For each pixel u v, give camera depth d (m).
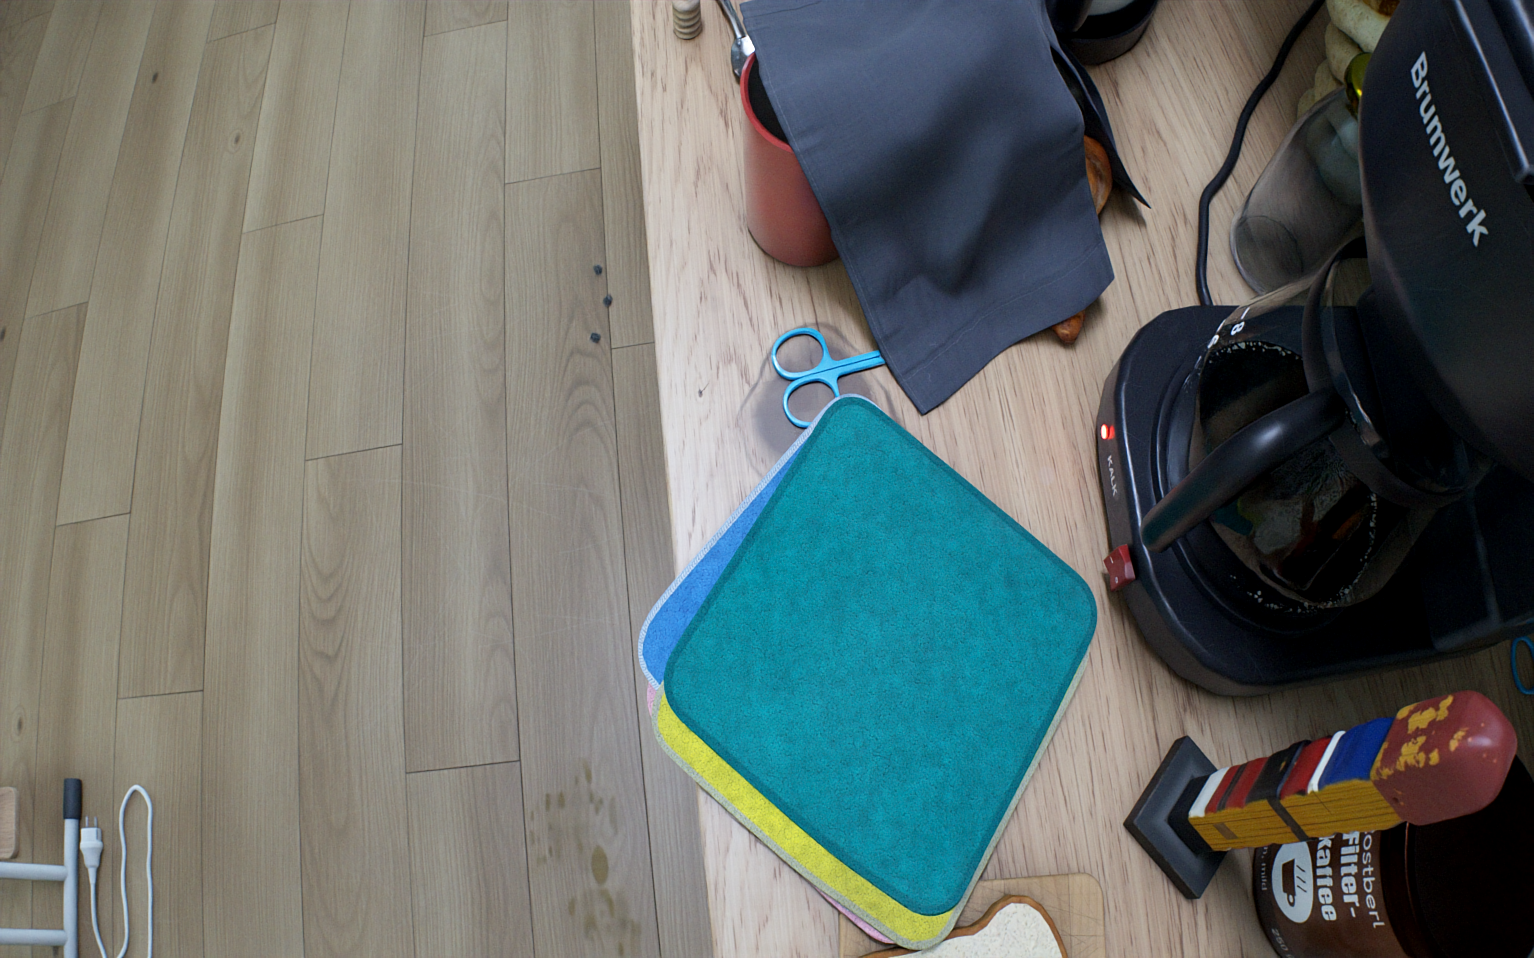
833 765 0.438
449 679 1.360
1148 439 0.456
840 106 0.433
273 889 1.248
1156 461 0.447
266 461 1.469
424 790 1.305
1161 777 0.428
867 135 0.435
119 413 1.496
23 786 1.272
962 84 0.423
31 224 1.641
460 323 1.554
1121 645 0.465
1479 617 0.381
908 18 0.448
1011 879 0.420
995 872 0.429
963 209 0.470
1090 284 0.499
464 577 1.411
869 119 0.432
